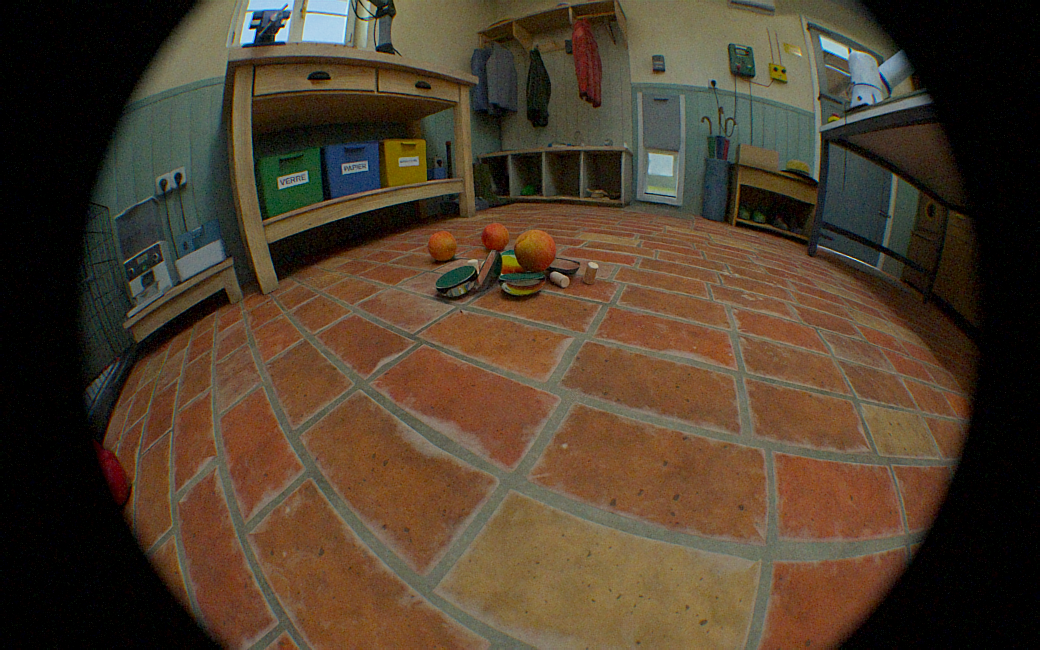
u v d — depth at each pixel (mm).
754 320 395
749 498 142
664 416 244
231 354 332
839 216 1100
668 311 439
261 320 462
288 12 225
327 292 591
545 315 441
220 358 313
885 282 667
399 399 277
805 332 343
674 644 60
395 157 1037
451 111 1727
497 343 375
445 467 205
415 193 1154
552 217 1384
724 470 174
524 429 244
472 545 144
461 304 492
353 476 183
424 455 214
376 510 158
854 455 120
